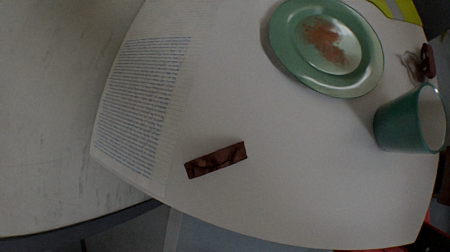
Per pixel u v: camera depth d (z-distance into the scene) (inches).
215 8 10.56
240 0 10.23
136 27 12.54
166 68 10.57
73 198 10.05
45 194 7.08
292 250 29.34
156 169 9.48
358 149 6.88
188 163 7.88
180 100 9.83
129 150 10.26
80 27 8.40
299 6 8.39
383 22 7.18
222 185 8.40
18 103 4.87
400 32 6.64
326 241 6.37
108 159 10.72
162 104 10.13
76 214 10.12
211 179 8.60
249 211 7.81
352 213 6.30
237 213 7.94
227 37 9.86
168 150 9.48
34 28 4.59
